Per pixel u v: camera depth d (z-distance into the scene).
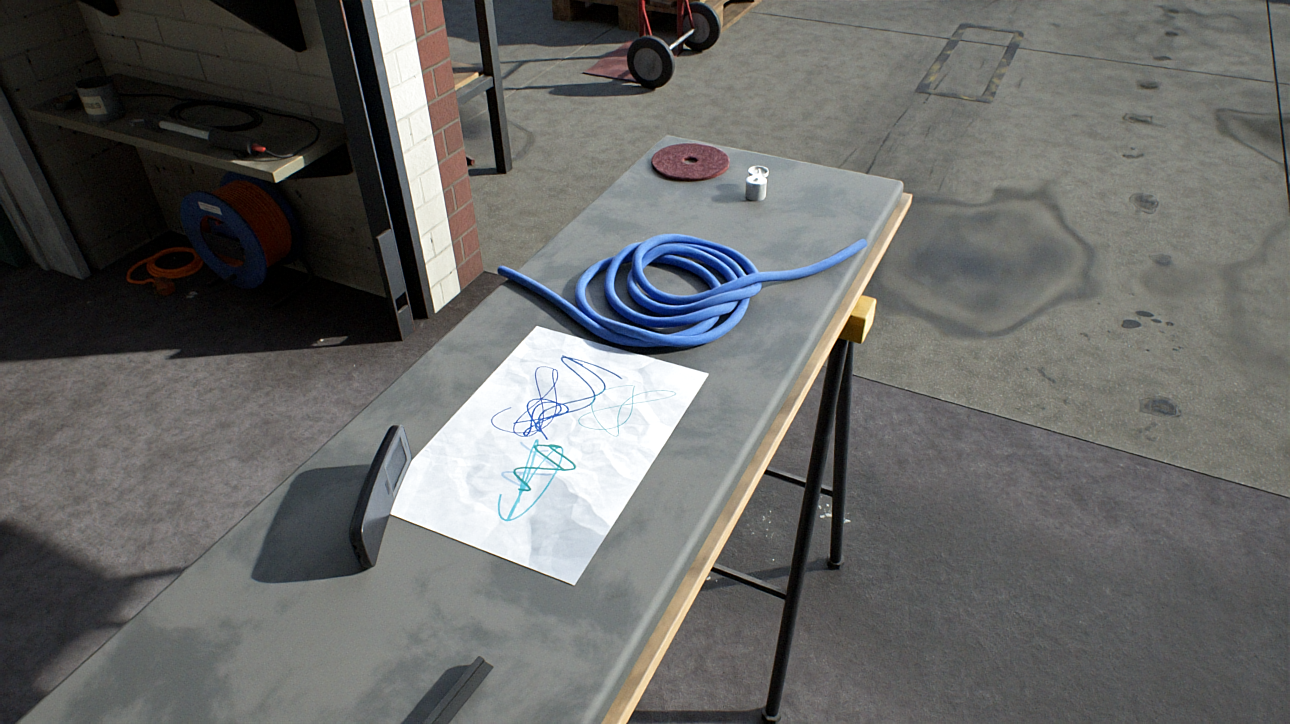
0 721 1.452
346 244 2.329
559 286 1.070
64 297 2.418
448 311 2.327
